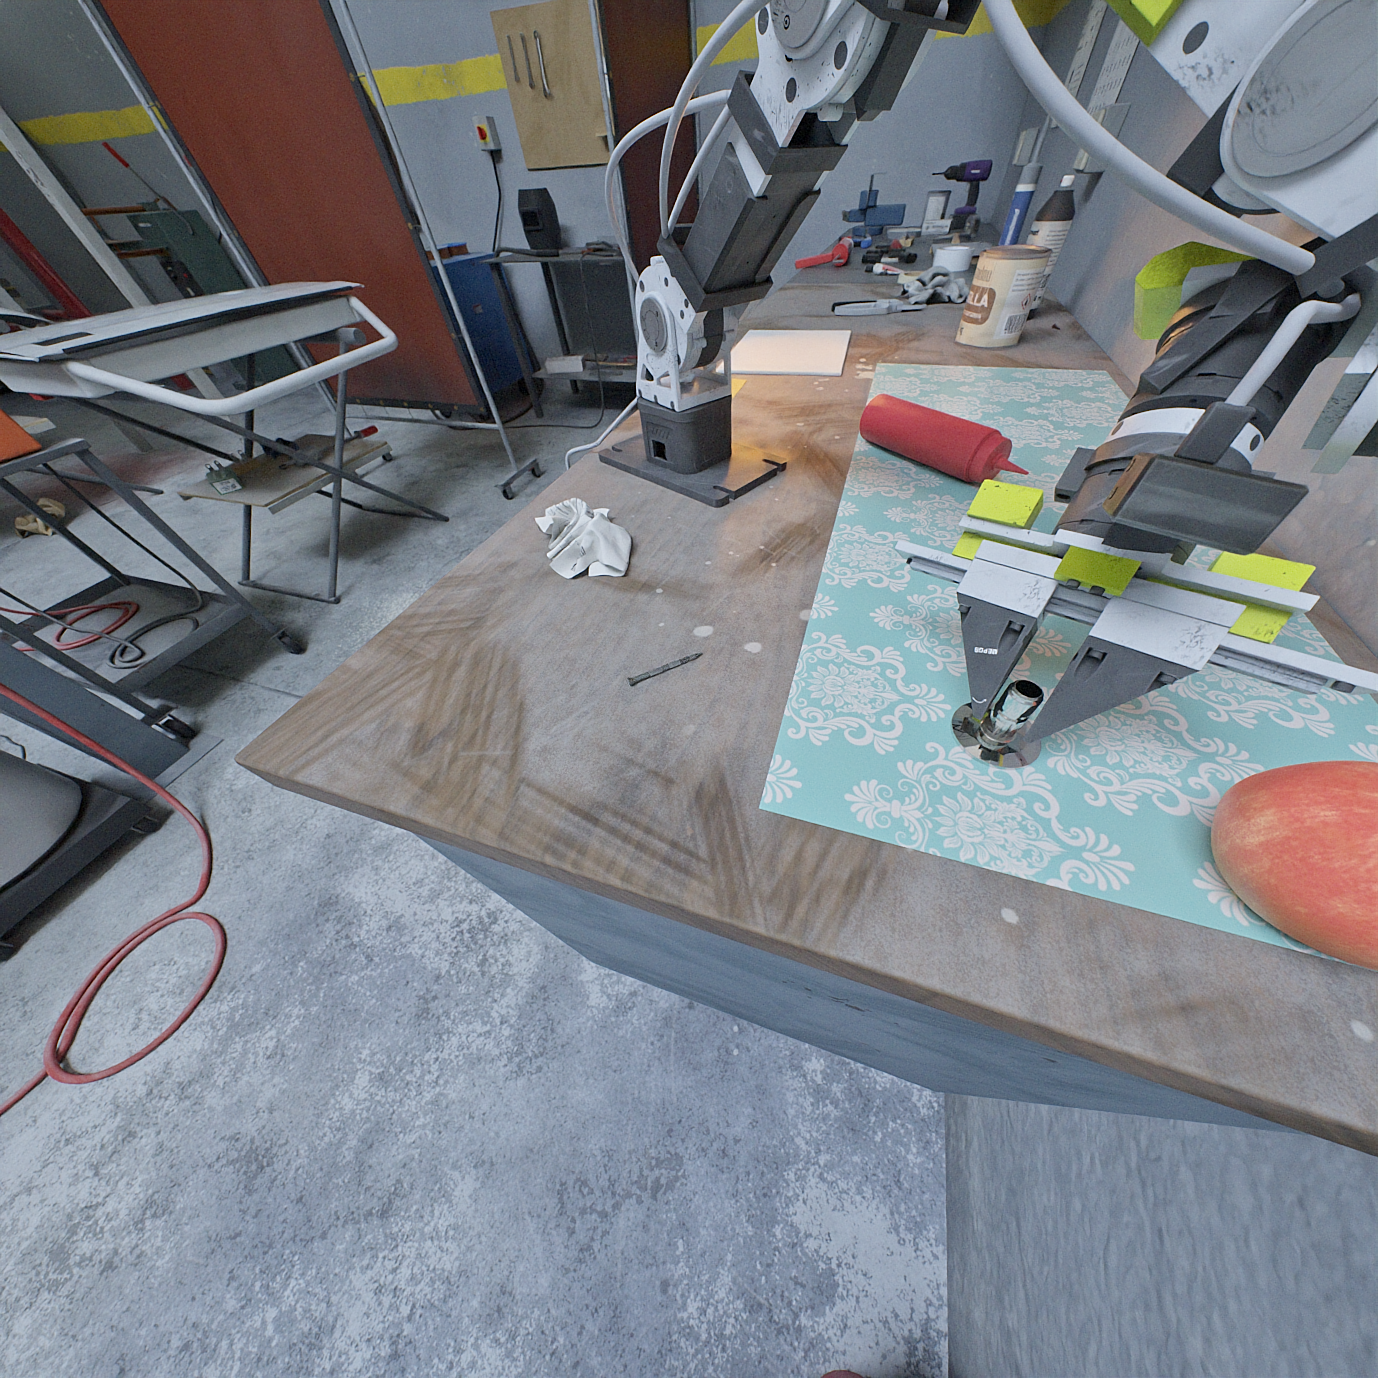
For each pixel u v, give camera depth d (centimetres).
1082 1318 43.9
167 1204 77.7
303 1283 71.4
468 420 332.7
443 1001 95.5
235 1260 73.3
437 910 107.6
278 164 174.9
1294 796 18.3
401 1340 67.5
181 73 163.0
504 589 40.5
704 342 42.3
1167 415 20.3
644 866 23.7
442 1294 70.2
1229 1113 28.2
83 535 239.9
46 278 359.0
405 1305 69.6
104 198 370.2
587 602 38.7
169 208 331.8
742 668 32.8
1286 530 40.1
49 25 297.3
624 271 303.2
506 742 29.3
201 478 283.2
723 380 49.1
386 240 183.1
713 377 50.0
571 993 95.4
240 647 174.1
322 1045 91.4
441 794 27.0
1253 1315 30.7
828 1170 77.1
